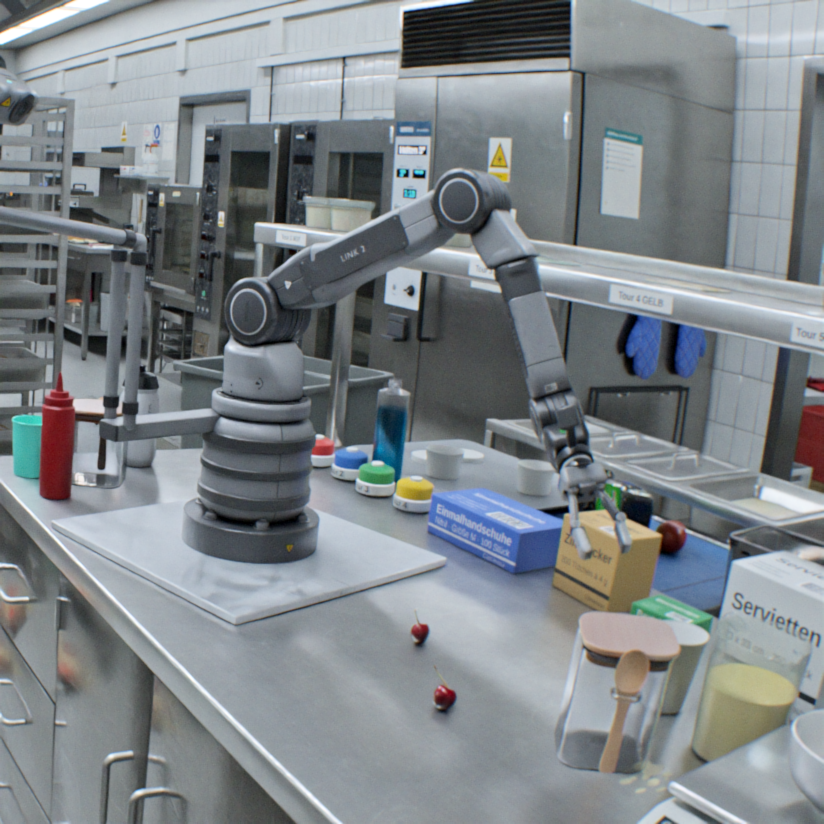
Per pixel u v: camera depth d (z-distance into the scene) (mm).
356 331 4926
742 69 3484
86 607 1495
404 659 1216
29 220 1269
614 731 913
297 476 1507
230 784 1079
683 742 982
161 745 1251
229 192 5863
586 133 3249
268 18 6993
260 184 5918
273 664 1199
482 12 3604
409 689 1136
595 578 1372
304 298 1436
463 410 3835
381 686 1144
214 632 1285
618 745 913
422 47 3986
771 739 823
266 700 1108
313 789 927
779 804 717
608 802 878
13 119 1186
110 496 1833
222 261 5947
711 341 3682
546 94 3312
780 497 1979
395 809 890
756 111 3444
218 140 5954
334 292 1415
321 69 6470
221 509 1524
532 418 1218
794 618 1019
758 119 3439
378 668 1191
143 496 1844
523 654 1227
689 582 1586
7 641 1900
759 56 3399
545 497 2079
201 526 1524
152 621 1310
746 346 3579
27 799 1817
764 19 3357
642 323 3455
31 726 1774
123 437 1434
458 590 1446
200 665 1190
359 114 6106
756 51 3410
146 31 8924
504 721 1054
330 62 6366
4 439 3597
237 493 1505
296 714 1077
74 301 9776
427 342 4035
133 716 1335
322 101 6483
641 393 3573
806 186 3254
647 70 3307
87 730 1503
